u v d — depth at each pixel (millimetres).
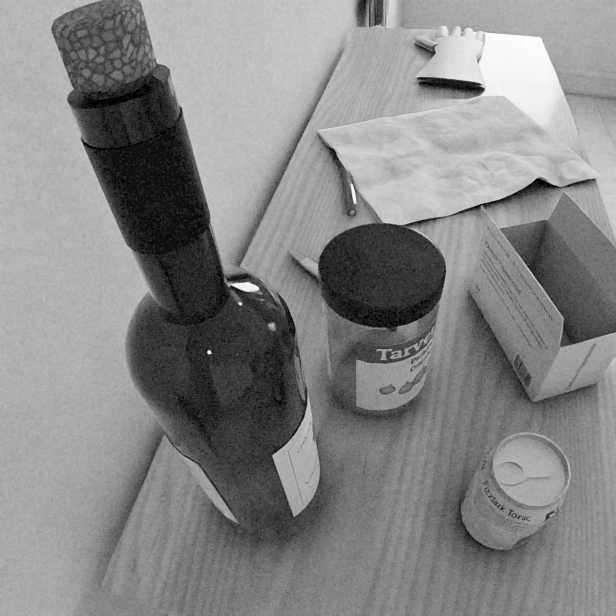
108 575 306
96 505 332
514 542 276
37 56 230
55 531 287
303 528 323
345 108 732
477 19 2298
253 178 579
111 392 342
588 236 362
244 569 306
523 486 248
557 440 348
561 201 389
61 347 284
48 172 255
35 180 246
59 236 272
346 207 560
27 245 247
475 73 761
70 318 290
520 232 414
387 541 312
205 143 443
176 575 305
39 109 240
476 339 419
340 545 313
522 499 243
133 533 326
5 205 228
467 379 393
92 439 323
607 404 363
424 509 324
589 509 309
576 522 304
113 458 351
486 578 288
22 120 229
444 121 667
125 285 347
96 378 323
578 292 383
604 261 347
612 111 2279
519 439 267
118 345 346
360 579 296
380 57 870
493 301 409
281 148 672
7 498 245
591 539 295
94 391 322
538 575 284
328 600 289
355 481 343
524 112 693
